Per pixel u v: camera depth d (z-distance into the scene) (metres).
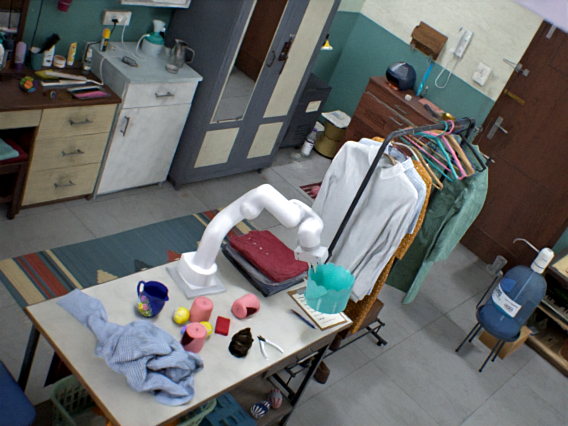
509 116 5.294
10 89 3.523
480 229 5.603
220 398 3.182
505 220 5.463
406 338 4.401
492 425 4.046
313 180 5.636
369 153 3.107
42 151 3.731
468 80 5.447
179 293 2.783
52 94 3.591
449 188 3.812
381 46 5.870
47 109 3.582
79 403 2.806
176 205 4.589
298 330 2.887
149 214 4.392
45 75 3.759
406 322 4.542
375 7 5.839
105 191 4.294
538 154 5.209
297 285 3.137
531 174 5.269
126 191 4.495
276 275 2.969
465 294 5.125
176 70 4.193
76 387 2.931
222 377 2.510
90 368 2.312
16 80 3.617
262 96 4.716
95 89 3.857
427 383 4.122
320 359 3.174
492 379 4.408
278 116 5.008
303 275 3.112
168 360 2.327
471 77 5.428
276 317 2.899
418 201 3.076
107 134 4.005
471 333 4.415
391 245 3.134
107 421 2.662
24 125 3.539
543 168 5.204
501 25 5.209
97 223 4.118
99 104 3.799
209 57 4.264
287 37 4.517
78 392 2.915
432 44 5.517
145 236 4.191
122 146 4.157
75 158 3.938
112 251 3.963
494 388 4.340
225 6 4.109
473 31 5.351
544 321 5.001
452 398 4.101
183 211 4.565
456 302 4.985
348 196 3.230
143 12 4.236
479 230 5.610
